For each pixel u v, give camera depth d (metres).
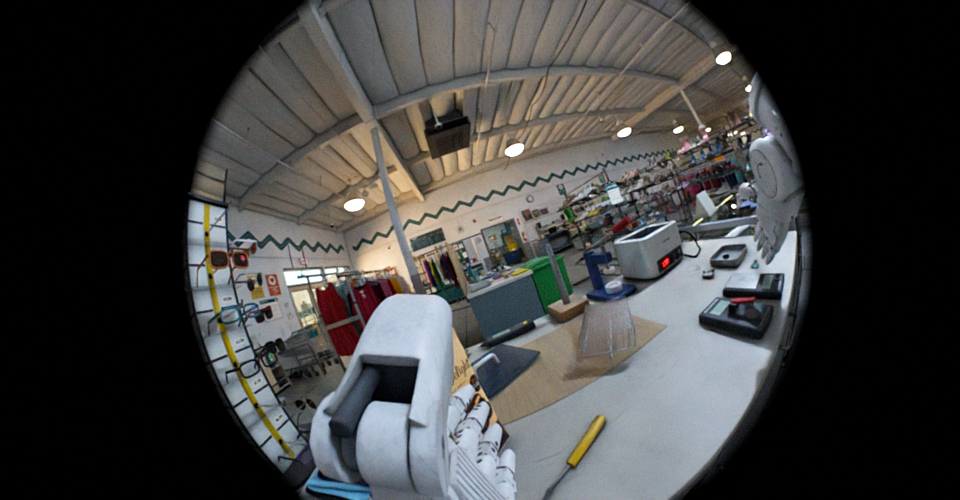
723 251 0.375
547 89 4.607
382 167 3.197
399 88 3.001
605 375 0.254
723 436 0.065
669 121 9.839
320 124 2.652
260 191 2.641
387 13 1.405
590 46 3.171
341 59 1.599
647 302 0.394
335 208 5.978
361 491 0.107
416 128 4.406
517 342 0.485
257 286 2.769
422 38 2.144
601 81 4.788
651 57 3.589
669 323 0.285
